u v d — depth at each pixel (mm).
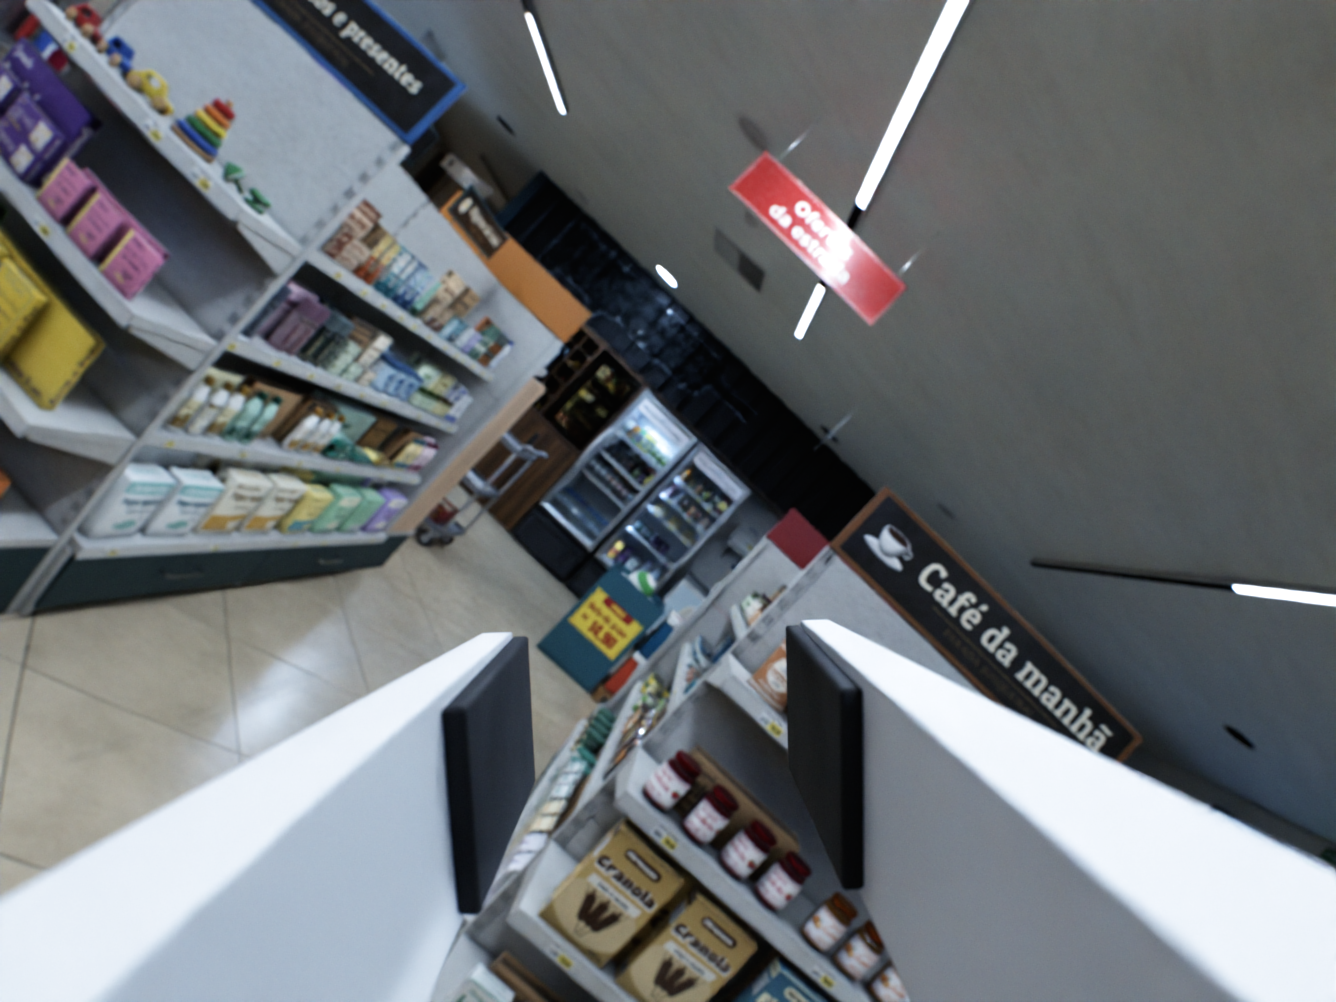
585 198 7014
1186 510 3160
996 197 2466
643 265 7538
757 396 7720
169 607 2379
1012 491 4658
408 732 57
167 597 2411
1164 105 1670
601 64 4054
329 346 2375
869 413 5672
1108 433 3166
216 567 2522
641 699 3345
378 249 2279
